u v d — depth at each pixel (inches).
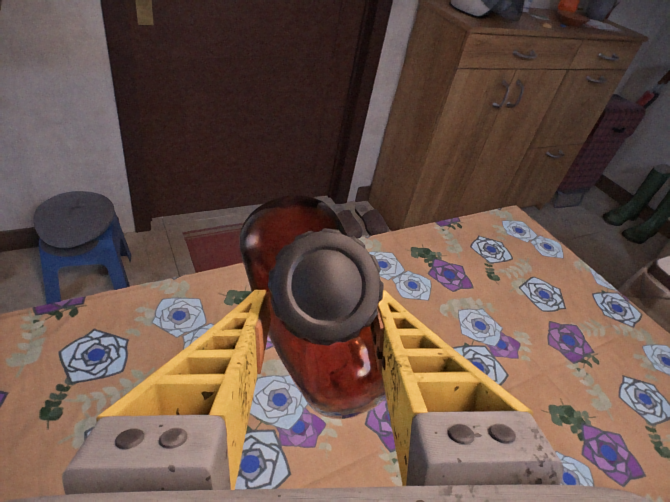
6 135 59.09
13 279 65.40
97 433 3.08
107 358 22.36
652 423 25.35
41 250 58.34
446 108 71.18
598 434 24.18
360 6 71.28
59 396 20.55
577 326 30.13
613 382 27.07
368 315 4.82
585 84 82.15
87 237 57.86
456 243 34.58
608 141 98.72
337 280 4.79
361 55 75.41
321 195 94.37
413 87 76.57
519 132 82.97
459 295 30.32
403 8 71.67
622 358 28.68
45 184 65.43
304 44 71.43
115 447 2.96
